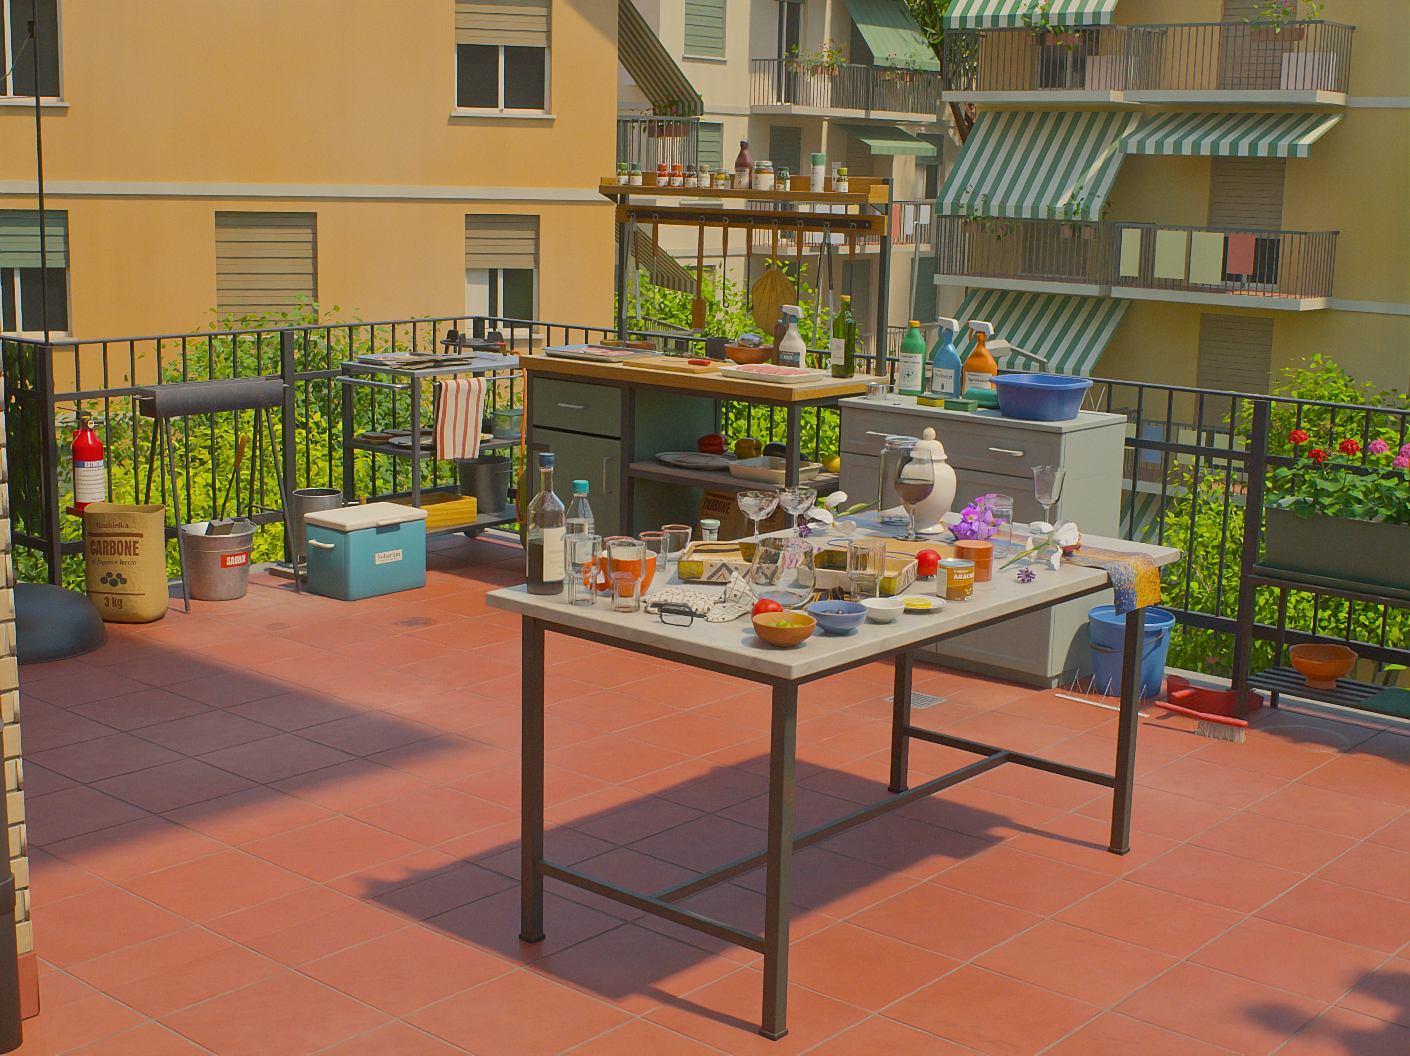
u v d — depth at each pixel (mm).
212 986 3738
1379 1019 3707
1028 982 3851
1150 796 5026
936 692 5987
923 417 6180
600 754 5281
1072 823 4804
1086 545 4484
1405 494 5318
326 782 4985
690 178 7096
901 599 3822
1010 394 5982
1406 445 5328
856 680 6107
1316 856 4601
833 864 4485
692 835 4658
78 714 5531
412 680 5983
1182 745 5483
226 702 5690
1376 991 3834
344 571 7002
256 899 4186
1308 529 5521
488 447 7615
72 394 6782
